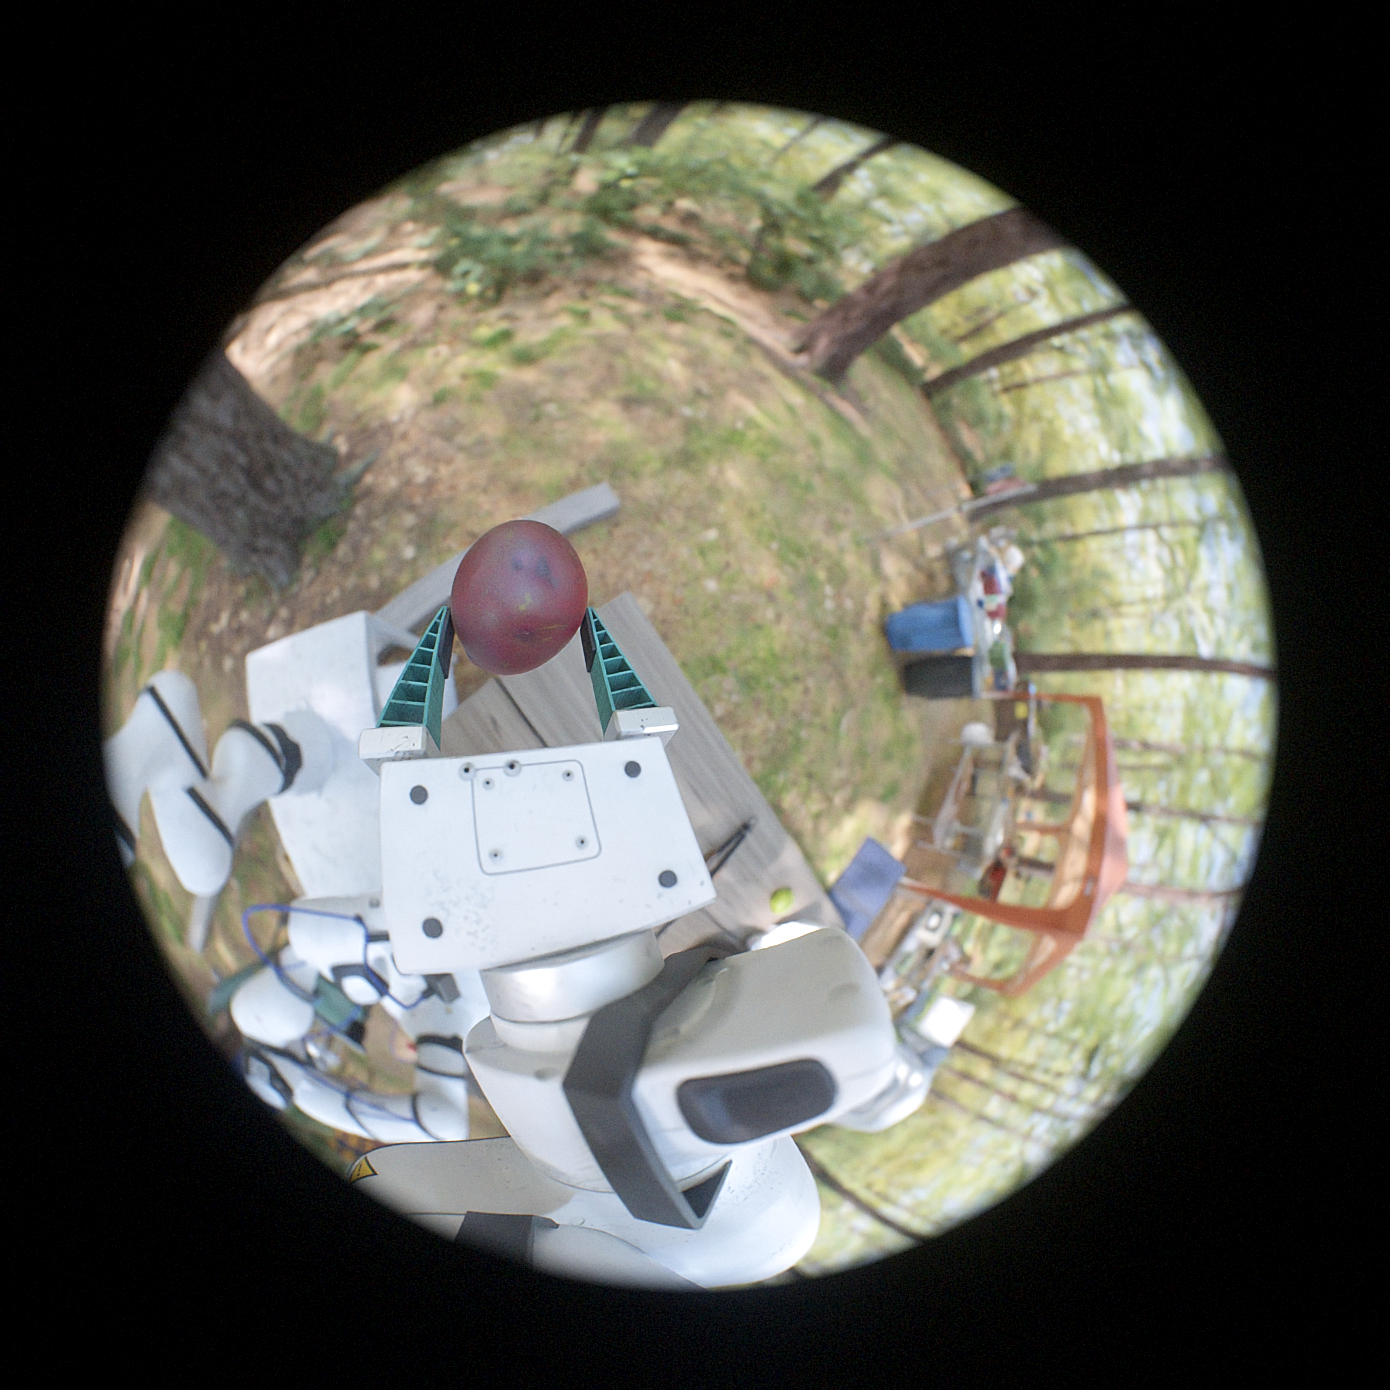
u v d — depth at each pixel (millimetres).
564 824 85
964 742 2687
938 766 2844
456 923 55
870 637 2116
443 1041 256
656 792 104
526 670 152
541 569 116
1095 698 1670
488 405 944
